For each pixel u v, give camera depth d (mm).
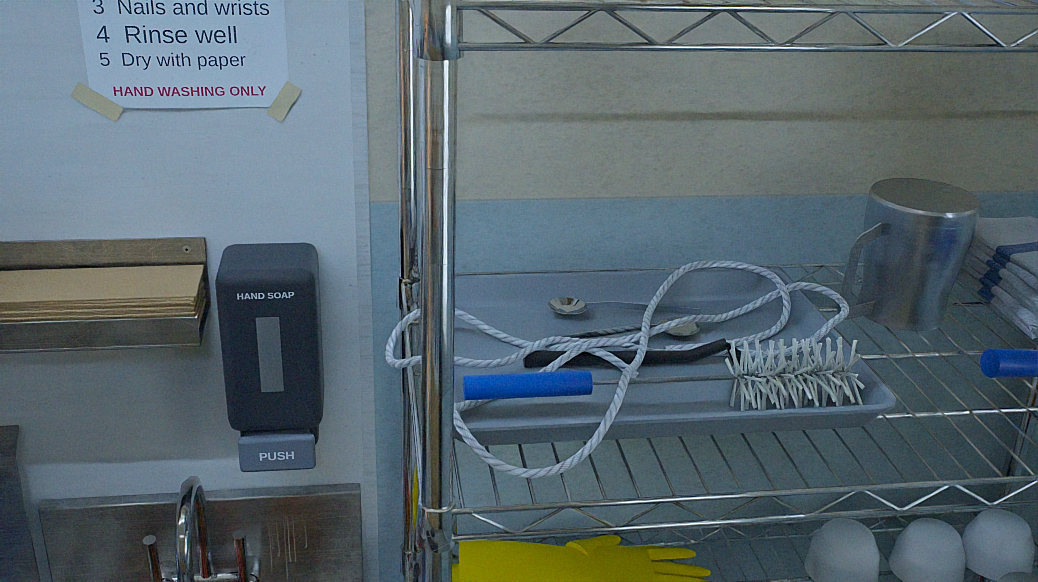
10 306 1076
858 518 1445
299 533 1324
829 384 958
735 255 1272
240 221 1165
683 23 1143
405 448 1280
